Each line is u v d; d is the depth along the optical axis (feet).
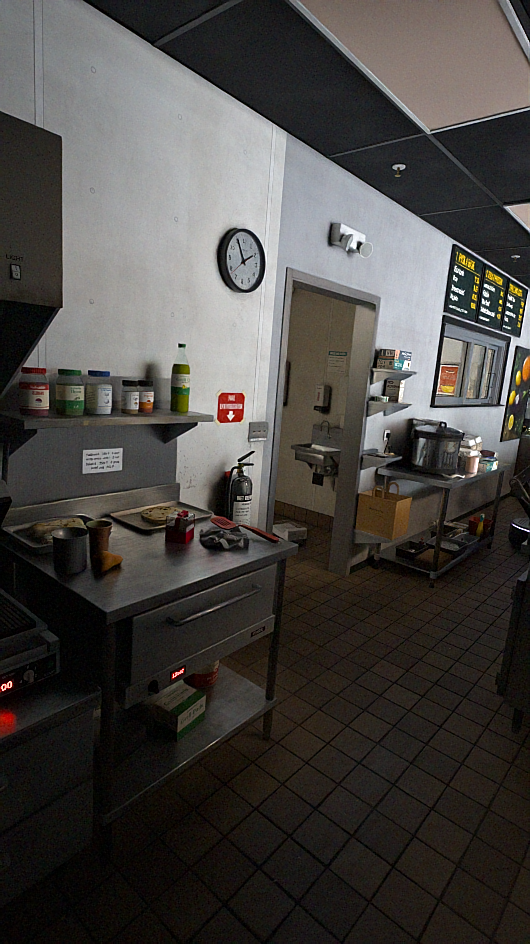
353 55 6.410
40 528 6.106
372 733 7.541
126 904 4.927
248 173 8.236
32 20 5.509
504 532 18.411
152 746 6.076
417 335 13.899
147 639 5.077
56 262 4.375
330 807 6.201
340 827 5.946
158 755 5.945
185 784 6.377
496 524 19.391
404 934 4.849
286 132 8.712
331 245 10.250
